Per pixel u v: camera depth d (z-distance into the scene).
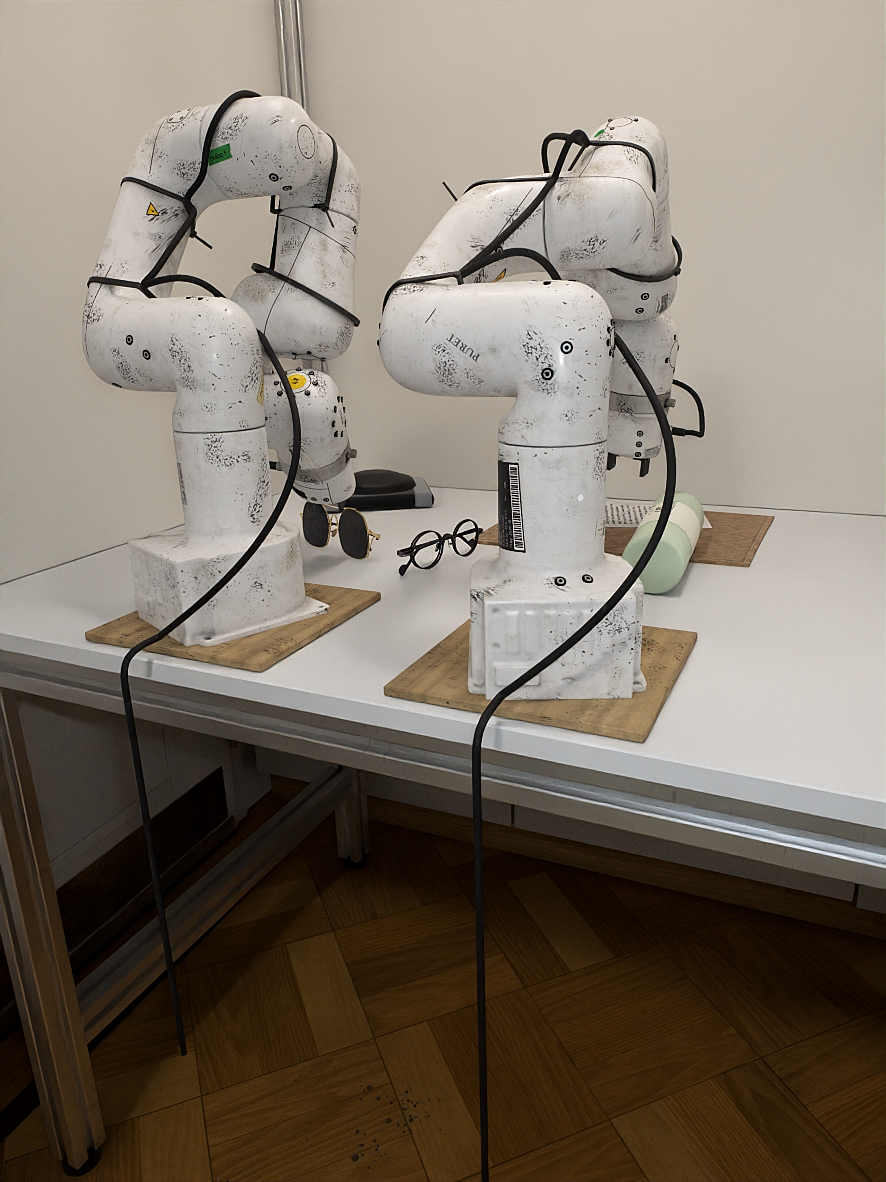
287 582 0.762
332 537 1.093
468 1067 1.212
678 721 0.582
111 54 0.995
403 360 0.606
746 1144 1.088
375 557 0.997
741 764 0.525
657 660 0.661
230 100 0.739
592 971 1.380
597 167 0.704
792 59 1.014
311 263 0.814
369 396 1.395
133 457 1.091
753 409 1.146
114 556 1.036
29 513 0.961
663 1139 1.098
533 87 1.148
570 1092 1.168
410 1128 1.123
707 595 0.832
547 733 0.571
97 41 0.976
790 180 1.051
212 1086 1.194
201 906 1.224
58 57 0.933
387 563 0.972
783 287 1.088
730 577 0.885
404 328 0.598
